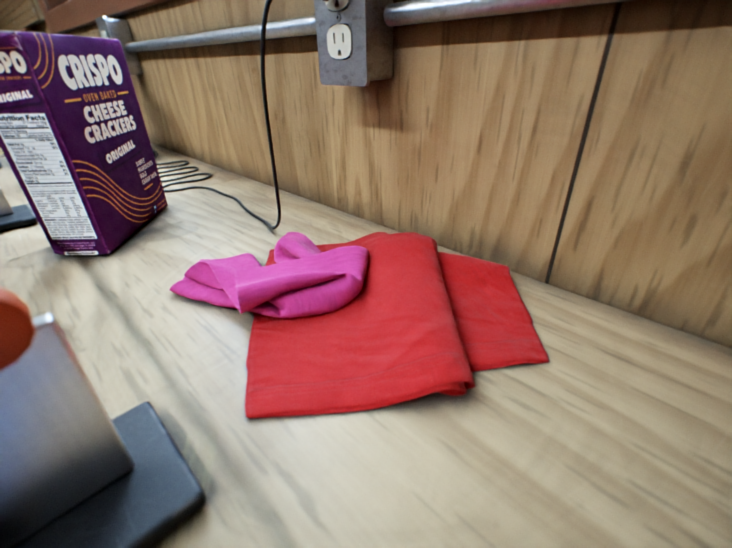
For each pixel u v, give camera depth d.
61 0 1.264
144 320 0.311
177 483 0.177
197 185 0.651
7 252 0.435
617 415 0.217
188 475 0.181
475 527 0.168
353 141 0.458
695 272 0.263
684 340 0.270
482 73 0.317
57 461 0.157
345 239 0.438
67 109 0.362
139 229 0.484
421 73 0.358
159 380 0.252
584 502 0.176
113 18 0.877
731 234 0.243
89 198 0.388
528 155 0.315
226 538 0.167
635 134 0.259
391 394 0.227
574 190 0.299
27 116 0.344
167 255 0.416
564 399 0.228
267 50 0.513
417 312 0.273
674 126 0.243
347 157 0.477
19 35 0.316
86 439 0.163
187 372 0.257
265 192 0.605
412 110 0.381
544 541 0.163
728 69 0.218
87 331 0.301
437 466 0.193
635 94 0.251
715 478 0.184
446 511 0.174
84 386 0.155
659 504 0.174
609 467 0.190
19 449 0.146
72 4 1.013
